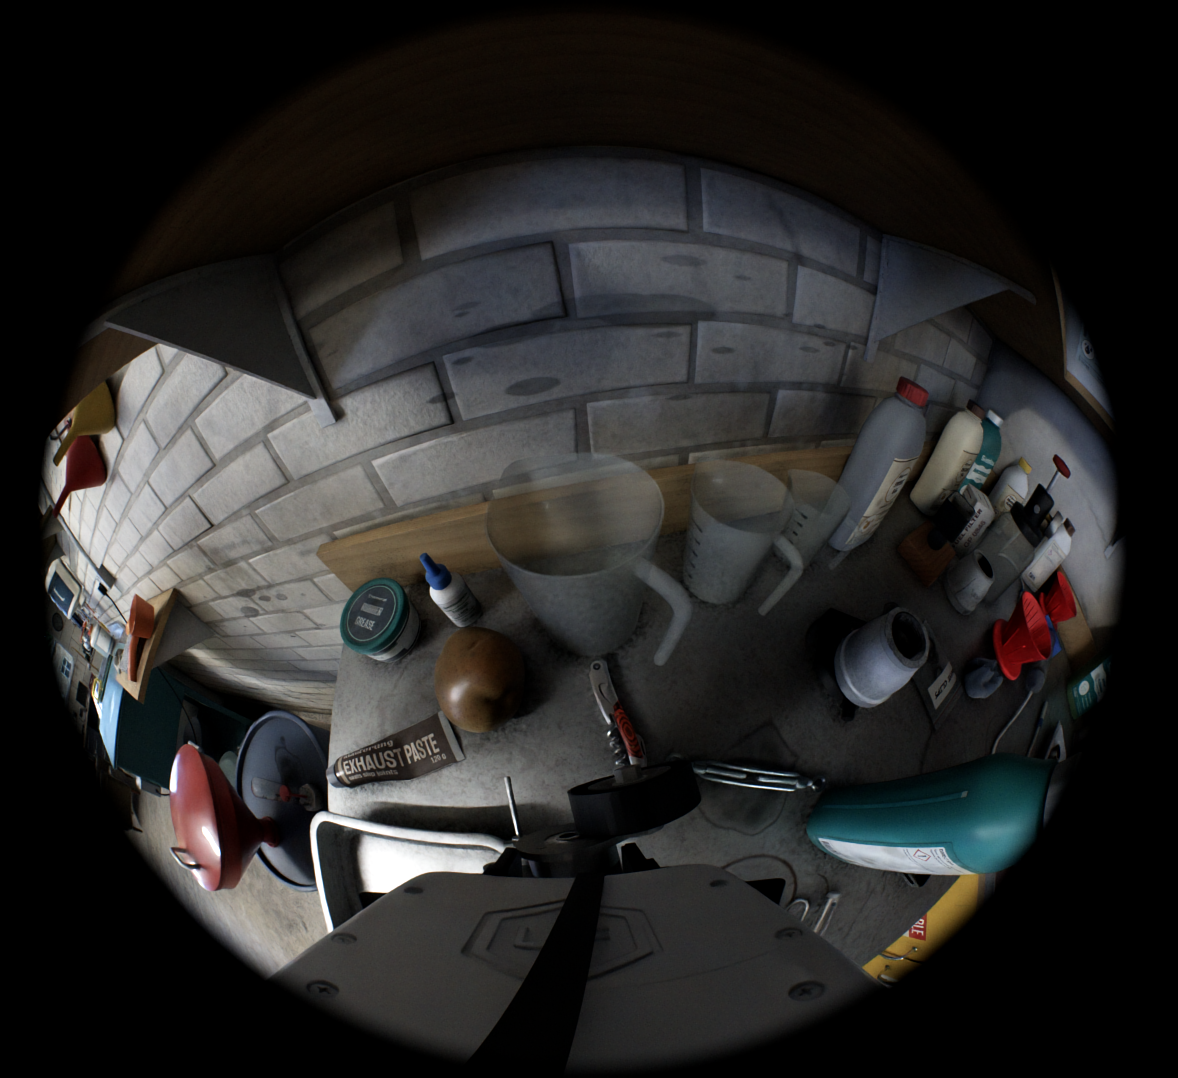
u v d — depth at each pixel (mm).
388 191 97
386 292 159
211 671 631
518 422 275
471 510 306
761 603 299
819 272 176
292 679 675
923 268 97
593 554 368
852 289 182
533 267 174
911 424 185
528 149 96
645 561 354
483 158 97
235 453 198
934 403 302
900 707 181
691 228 159
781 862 125
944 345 206
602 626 306
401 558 325
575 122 65
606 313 213
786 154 61
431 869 143
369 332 178
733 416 303
